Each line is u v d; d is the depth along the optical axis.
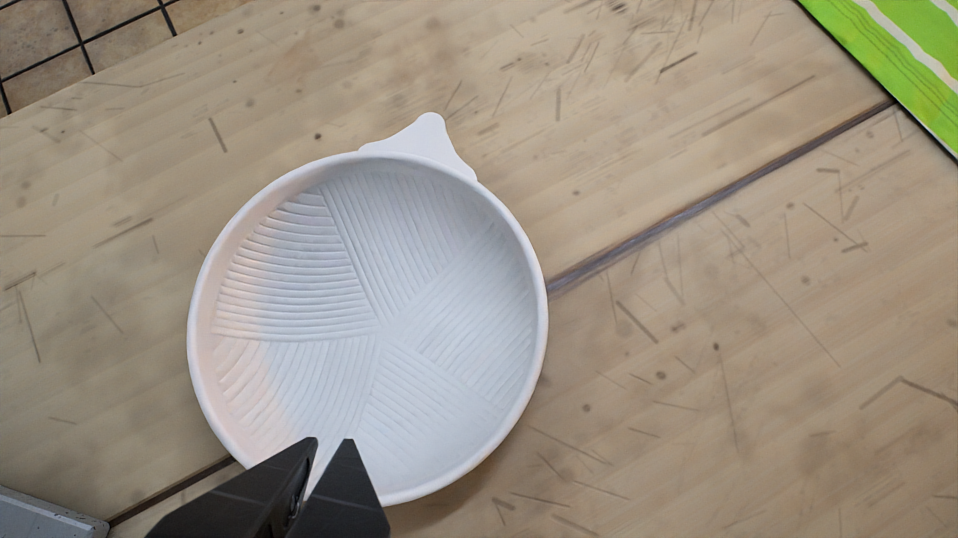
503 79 0.329
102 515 0.273
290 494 0.180
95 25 1.375
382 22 0.341
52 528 0.257
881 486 0.268
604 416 0.280
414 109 0.325
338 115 0.325
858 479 0.269
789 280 0.295
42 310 0.300
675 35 0.334
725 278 0.296
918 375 0.281
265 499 0.166
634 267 0.299
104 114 0.330
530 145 0.318
